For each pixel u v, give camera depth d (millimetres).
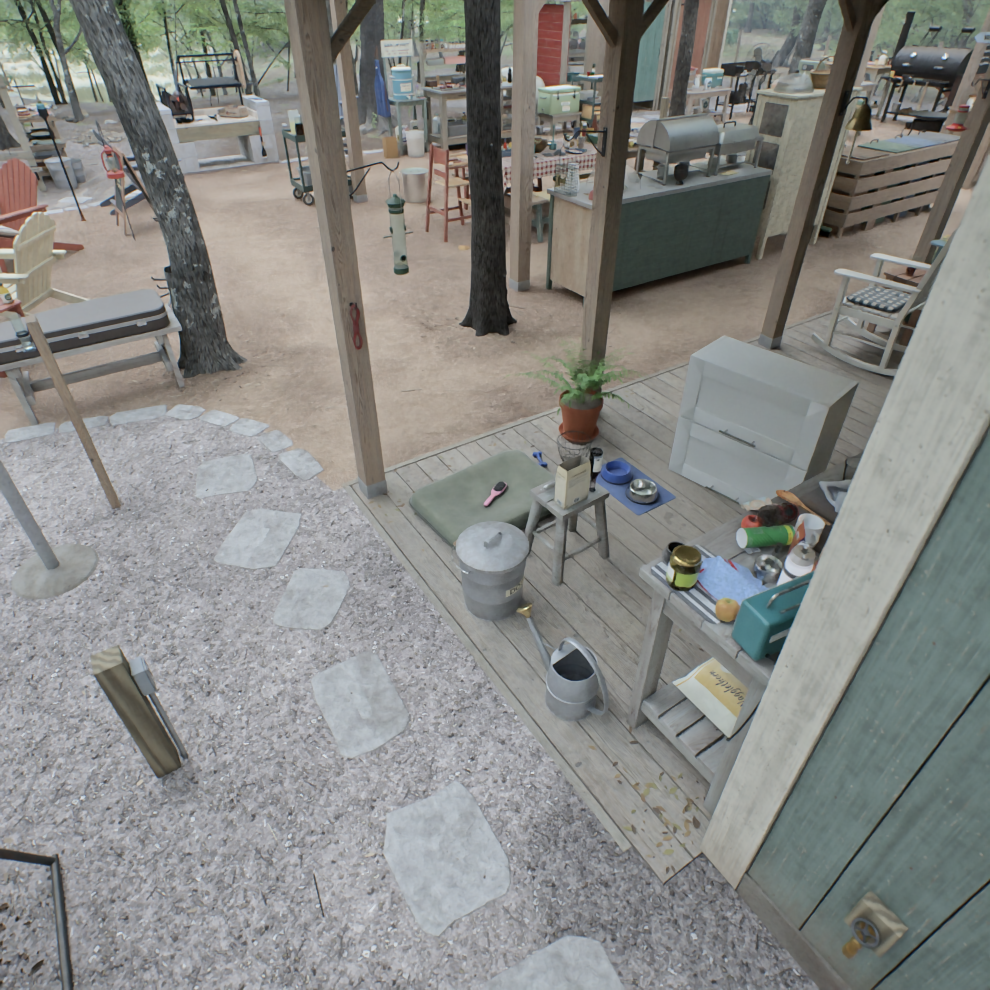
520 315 5819
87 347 4349
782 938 2037
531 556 3424
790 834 1849
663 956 2026
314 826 2332
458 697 2757
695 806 2392
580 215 5581
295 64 2562
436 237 7566
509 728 2644
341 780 2468
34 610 3124
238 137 10716
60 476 3965
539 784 2459
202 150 11405
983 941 1424
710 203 6110
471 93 4508
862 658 1442
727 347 3627
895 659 1364
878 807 1541
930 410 1118
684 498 3802
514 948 2041
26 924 2086
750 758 1856
